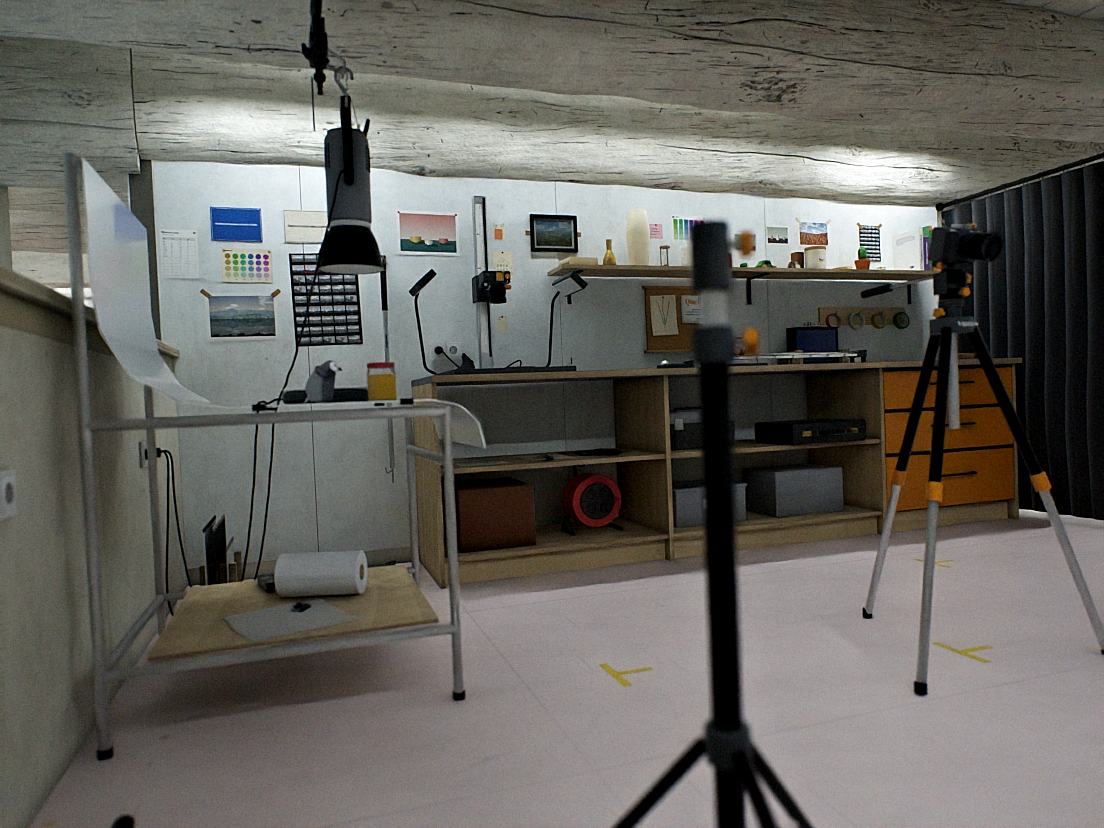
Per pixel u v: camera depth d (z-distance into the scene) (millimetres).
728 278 826
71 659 1675
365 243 2121
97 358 2018
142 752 1676
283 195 3390
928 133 4444
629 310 3932
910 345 4514
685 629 2390
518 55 2705
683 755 862
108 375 2124
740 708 842
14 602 1372
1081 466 3759
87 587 1823
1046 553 3210
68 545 1696
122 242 1978
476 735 1693
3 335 1385
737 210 4129
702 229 821
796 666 2031
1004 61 3332
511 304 3731
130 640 1895
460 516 3146
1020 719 1656
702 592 2823
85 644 1783
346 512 3493
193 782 1530
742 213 4139
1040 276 3924
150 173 3221
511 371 3089
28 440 1484
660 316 3962
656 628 2413
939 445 1930
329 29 2477
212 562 3028
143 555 2450
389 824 1347
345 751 1641
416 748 1641
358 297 3497
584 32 2702
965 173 4535
